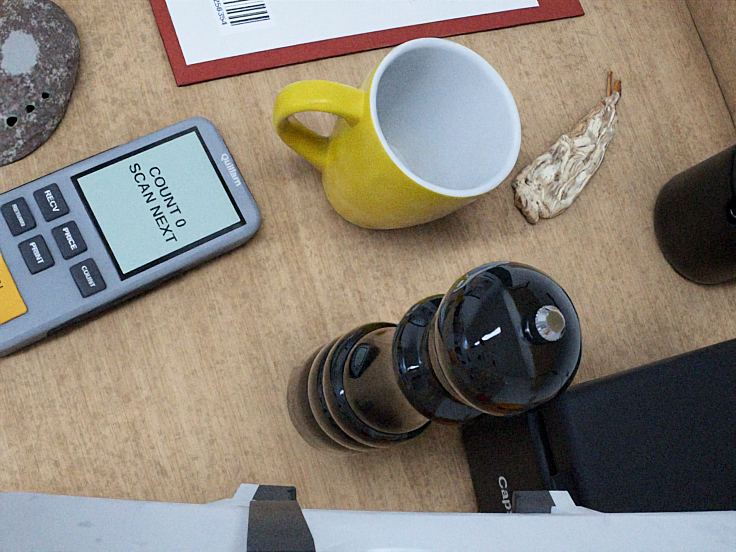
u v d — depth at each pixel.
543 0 0.684
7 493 0.211
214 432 0.521
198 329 0.532
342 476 0.542
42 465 0.482
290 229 0.568
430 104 0.562
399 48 0.497
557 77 0.675
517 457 0.516
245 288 0.548
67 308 0.486
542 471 0.499
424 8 0.640
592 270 0.644
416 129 0.582
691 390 0.489
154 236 0.512
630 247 0.662
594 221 0.655
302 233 0.570
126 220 0.509
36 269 0.482
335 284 0.570
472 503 0.568
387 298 0.580
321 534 0.192
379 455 0.553
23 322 0.476
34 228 0.490
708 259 0.635
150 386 0.514
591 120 0.669
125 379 0.510
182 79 0.561
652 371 0.489
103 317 0.513
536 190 0.634
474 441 0.554
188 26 0.570
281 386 0.542
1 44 0.508
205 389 0.525
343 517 0.202
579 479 0.473
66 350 0.501
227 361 0.534
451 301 0.379
